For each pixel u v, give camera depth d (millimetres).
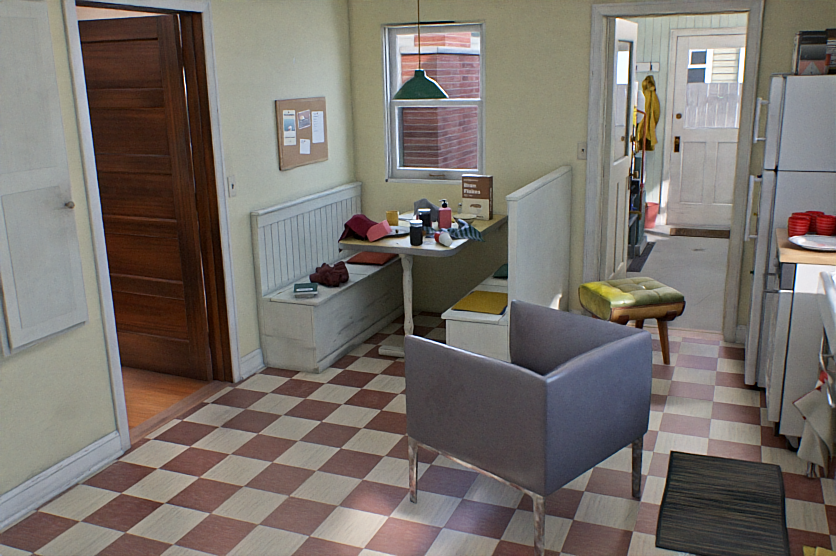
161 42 4095
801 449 2436
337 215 5451
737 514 3086
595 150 5050
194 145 4224
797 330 3407
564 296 5217
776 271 3811
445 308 5746
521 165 5272
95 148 4489
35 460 3261
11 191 2955
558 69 5028
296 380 4549
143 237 4496
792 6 4455
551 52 5019
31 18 2978
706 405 4098
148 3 3644
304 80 4999
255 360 4694
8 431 3127
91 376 3514
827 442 2314
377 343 5144
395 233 4812
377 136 5617
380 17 5393
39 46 3019
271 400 4276
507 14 5065
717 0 4573
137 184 4419
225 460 3618
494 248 5488
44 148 3077
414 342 3015
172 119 4185
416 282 5784
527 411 2656
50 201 3124
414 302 5830
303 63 4972
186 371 4587
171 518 3151
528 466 2703
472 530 3025
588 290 4754
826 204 3893
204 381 4563
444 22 5233
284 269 4863
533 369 3352
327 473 3481
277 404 4222
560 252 4989
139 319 4667
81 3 3367
